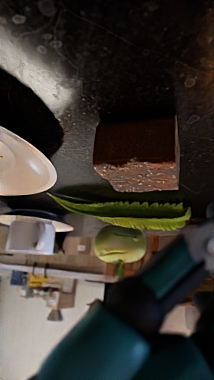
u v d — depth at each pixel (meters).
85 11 0.088
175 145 0.129
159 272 0.058
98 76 0.119
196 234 0.059
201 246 0.058
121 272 0.435
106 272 1.544
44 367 0.053
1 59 0.114
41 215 0.409
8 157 0.206
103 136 0.145
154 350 0.052
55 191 0.310
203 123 0.148
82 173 0.244
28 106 0.147
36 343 2.541
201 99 0.128
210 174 0.218
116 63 0.111
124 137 0.140
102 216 0.321
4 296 3.098
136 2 0.084
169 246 0.062
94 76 0.120
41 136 0.181
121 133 0.142
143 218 0.320
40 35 0.100
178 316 1.782
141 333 0.053
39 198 0.349
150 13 0.087
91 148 0.192
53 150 0.201
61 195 0.325
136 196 0.300
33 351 2.534
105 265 1.551
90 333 0.052
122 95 0.131
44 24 0.095
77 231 0.622
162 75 0.115
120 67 0.113
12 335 2.800
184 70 0.111
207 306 0.060
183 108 0.136
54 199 0.347
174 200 0.301
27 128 0.172
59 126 0.166
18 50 0.108
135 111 0.143
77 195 0.318
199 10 0.084
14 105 0.147
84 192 0.303
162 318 0.055
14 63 0.115
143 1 0.083
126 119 0.152
